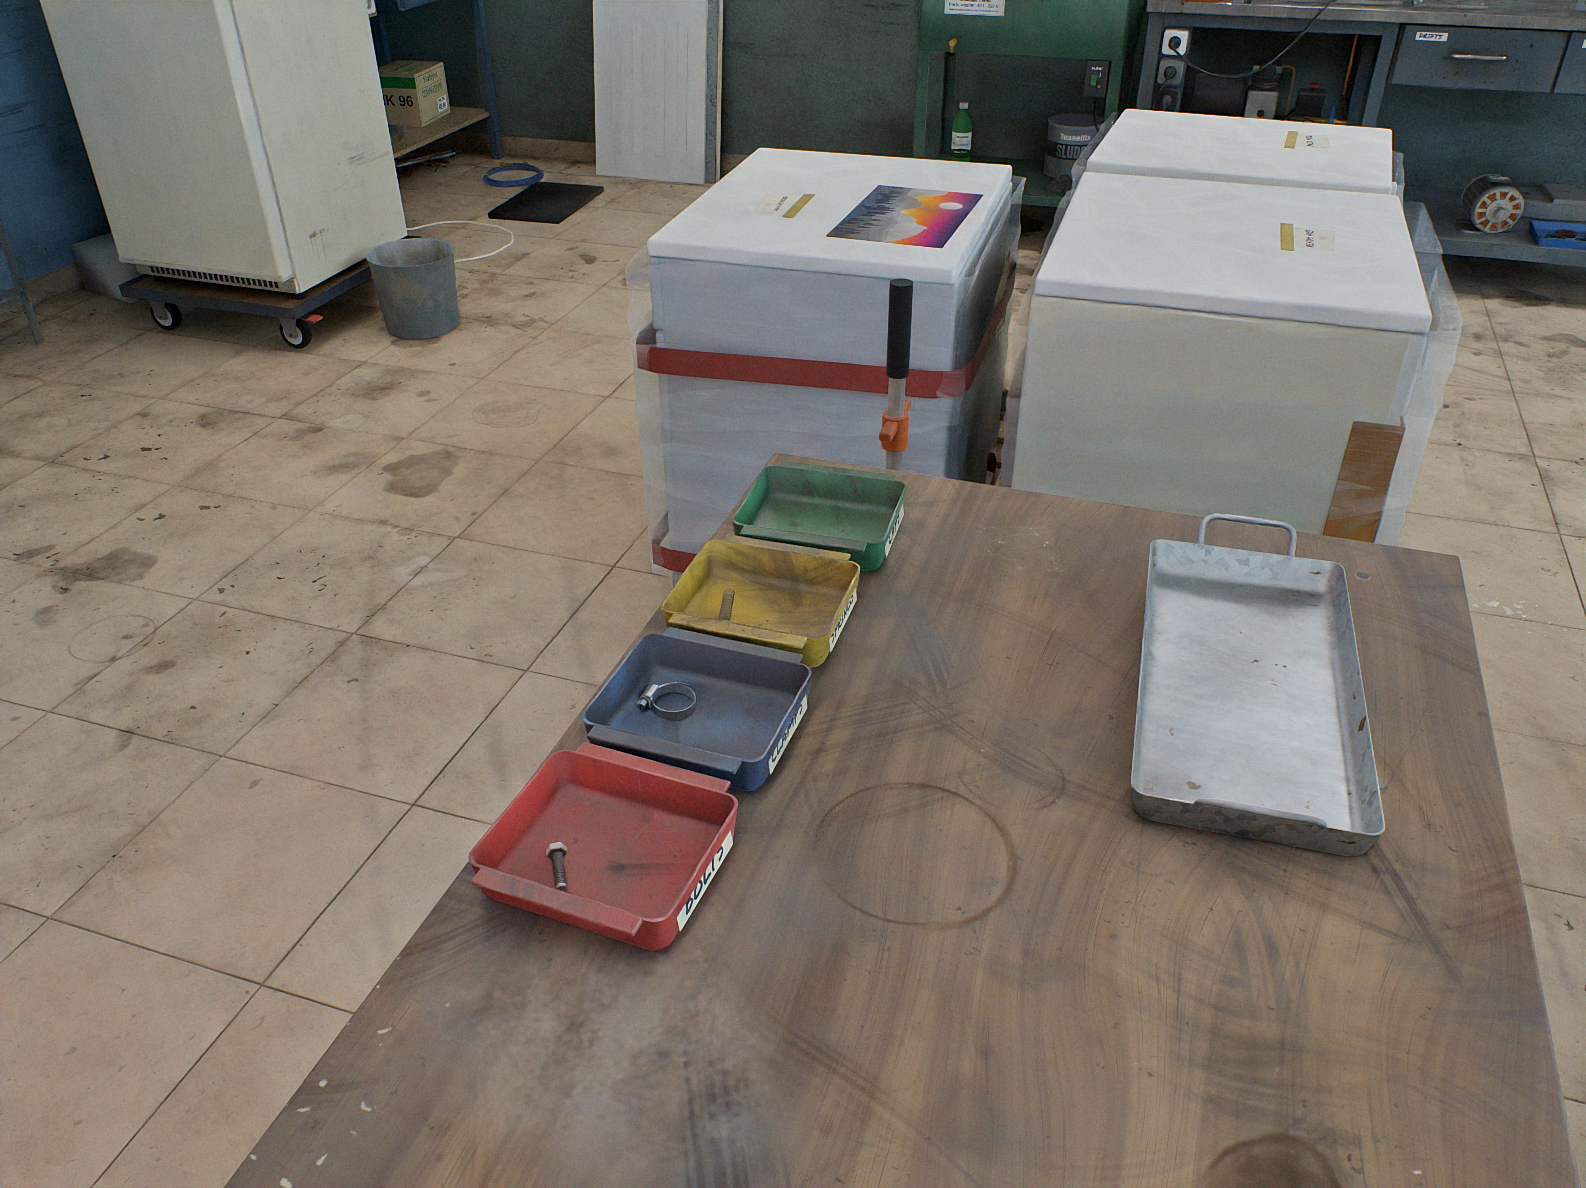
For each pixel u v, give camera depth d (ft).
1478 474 10.226
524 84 18.056
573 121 18.113
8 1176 5.266
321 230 12.408
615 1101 2.373
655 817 2.985
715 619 3.477
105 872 6.703
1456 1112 2.337
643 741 3.052
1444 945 2.664
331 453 10.728
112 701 7.922
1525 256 13.079
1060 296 6.199
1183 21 12.887
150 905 6.506
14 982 6.104
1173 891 2.797
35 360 12.457
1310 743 3.194
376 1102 2.376
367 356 12.466
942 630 3.637
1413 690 3.385
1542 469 10.289
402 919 6.414
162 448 10.834
